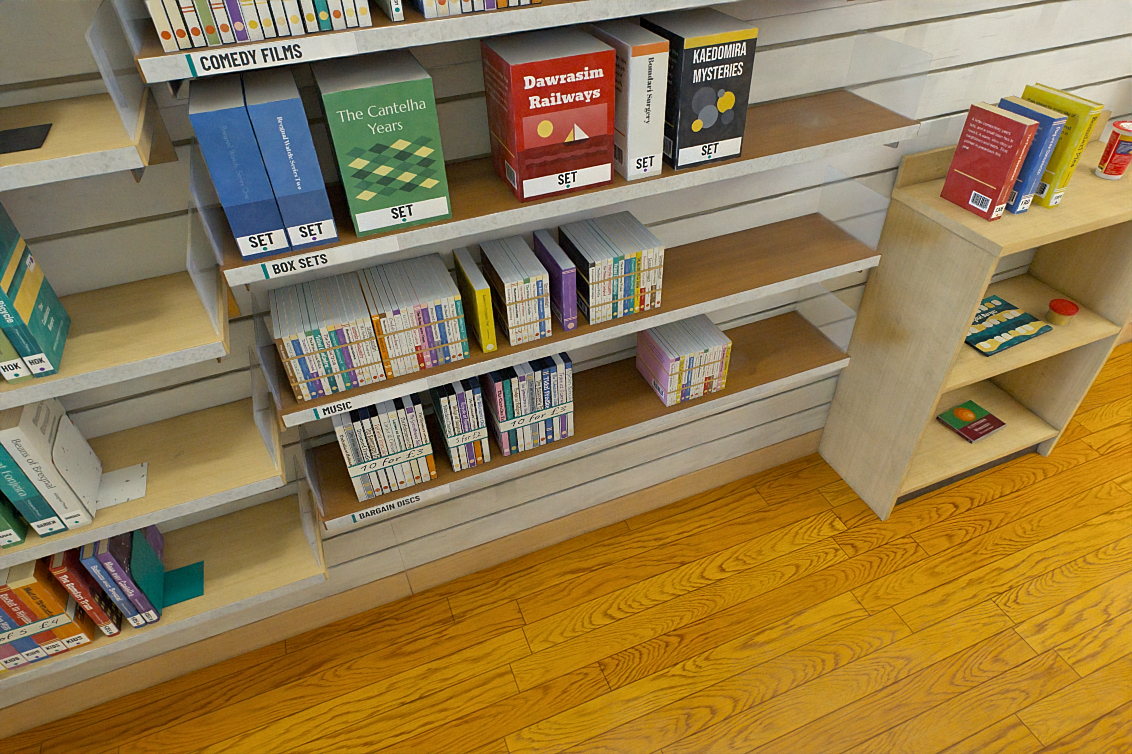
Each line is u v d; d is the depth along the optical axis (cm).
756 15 118.7
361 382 111.2
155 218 103.2
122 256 103.5
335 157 93.3
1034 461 204.8
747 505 195.8
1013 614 167.9
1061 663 158.4
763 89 128.0
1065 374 192.7
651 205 134.0
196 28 74.7
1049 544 182.7
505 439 131.3
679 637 166.2
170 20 73.5
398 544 166.6
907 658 160.4
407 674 161.4
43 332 88.4
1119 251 171.0
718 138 108.1
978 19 137.0
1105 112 165.8
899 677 157.1
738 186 139.3
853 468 196.0
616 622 169.7
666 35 100.6
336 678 161.2
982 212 142.4
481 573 181.6
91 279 103.8
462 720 153.0
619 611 172.0
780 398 187.8
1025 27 142.7
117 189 97.9
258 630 163.4
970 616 167.9
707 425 182.7
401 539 164.1
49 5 83.5
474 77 107.2
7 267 83.7
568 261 114.9
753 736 148.4
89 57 87.9
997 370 164.3
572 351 149.0
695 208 138.5
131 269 105.1
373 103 86.0
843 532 187.8
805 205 149.2
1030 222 140.8
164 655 156.5
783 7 119.8
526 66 90.4
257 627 162.6
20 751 151.0
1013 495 195.5
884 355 172.5
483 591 177.5
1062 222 140.4
